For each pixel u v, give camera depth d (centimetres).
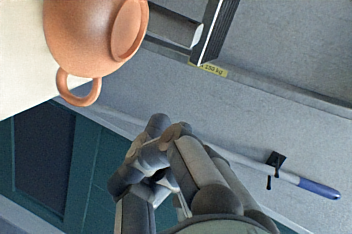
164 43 63.8
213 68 61.7
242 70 62.8
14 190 158.7
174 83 80.1
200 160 12.2
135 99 88.3
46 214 153.6
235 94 73.9
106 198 130.9
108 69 23.3
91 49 20.2
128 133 95.2
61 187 140.8
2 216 154.5
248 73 62.2
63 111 117.8
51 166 137.0
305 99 60.4
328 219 78.1
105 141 115.9
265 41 65.8
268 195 82.6
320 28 60.8
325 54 62.3
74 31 18.9
